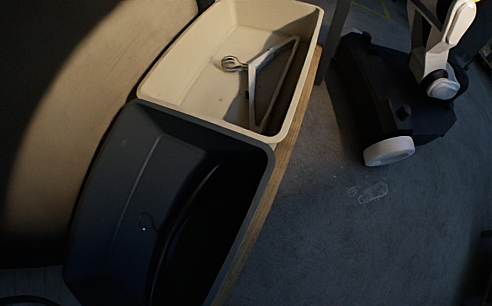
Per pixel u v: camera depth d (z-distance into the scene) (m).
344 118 0.641
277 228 0.547
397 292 0.382
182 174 0.424
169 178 0.424
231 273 0.344
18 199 0.194
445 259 0.355
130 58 0.420
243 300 0.476
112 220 0.374
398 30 0.827
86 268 0.294
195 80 0.513
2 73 0.104
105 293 0.278
